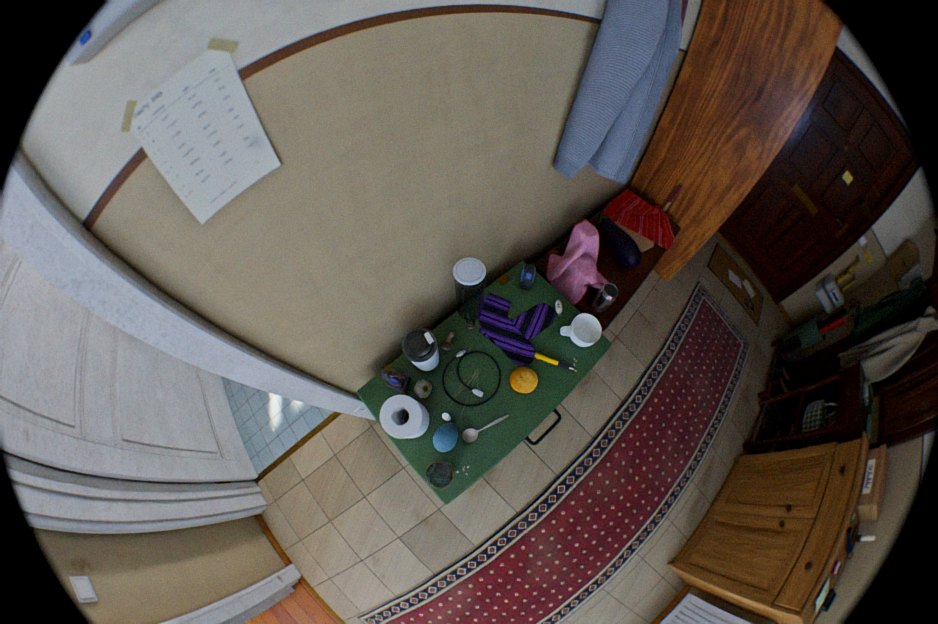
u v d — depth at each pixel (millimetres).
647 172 1154
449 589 874
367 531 1001
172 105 93
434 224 541
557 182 758
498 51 288
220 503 718
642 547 898
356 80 222
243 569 597
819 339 855
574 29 299
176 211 171
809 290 1046
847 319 614
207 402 1031
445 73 282
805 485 380
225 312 314
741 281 1513
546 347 776
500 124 430
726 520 710
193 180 167
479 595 858
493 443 673
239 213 243
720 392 1191
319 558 915
